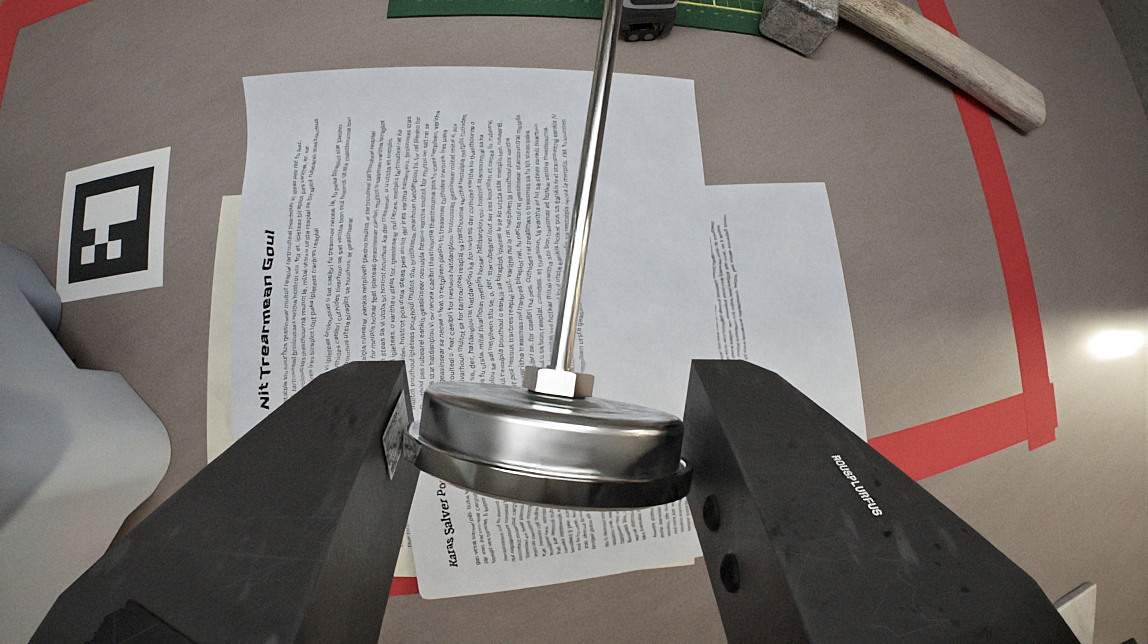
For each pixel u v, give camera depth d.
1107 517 0.344
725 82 0.333
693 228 0.316
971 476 0.327
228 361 0.273
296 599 0.050
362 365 0.094
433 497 0.280
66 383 0.201
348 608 0.061
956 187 0.351
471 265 0.297
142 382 0.265
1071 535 0.336
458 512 0.281
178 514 0.059
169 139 0.282
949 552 0.057
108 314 0.265
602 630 0.284
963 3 0.382
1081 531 0.338
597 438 0.076
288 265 0.284
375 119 0.299
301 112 0.289
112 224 0.271
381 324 0.287
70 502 0.177
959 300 0.340
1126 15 0.857
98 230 0.269
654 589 0.291
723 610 0.076
